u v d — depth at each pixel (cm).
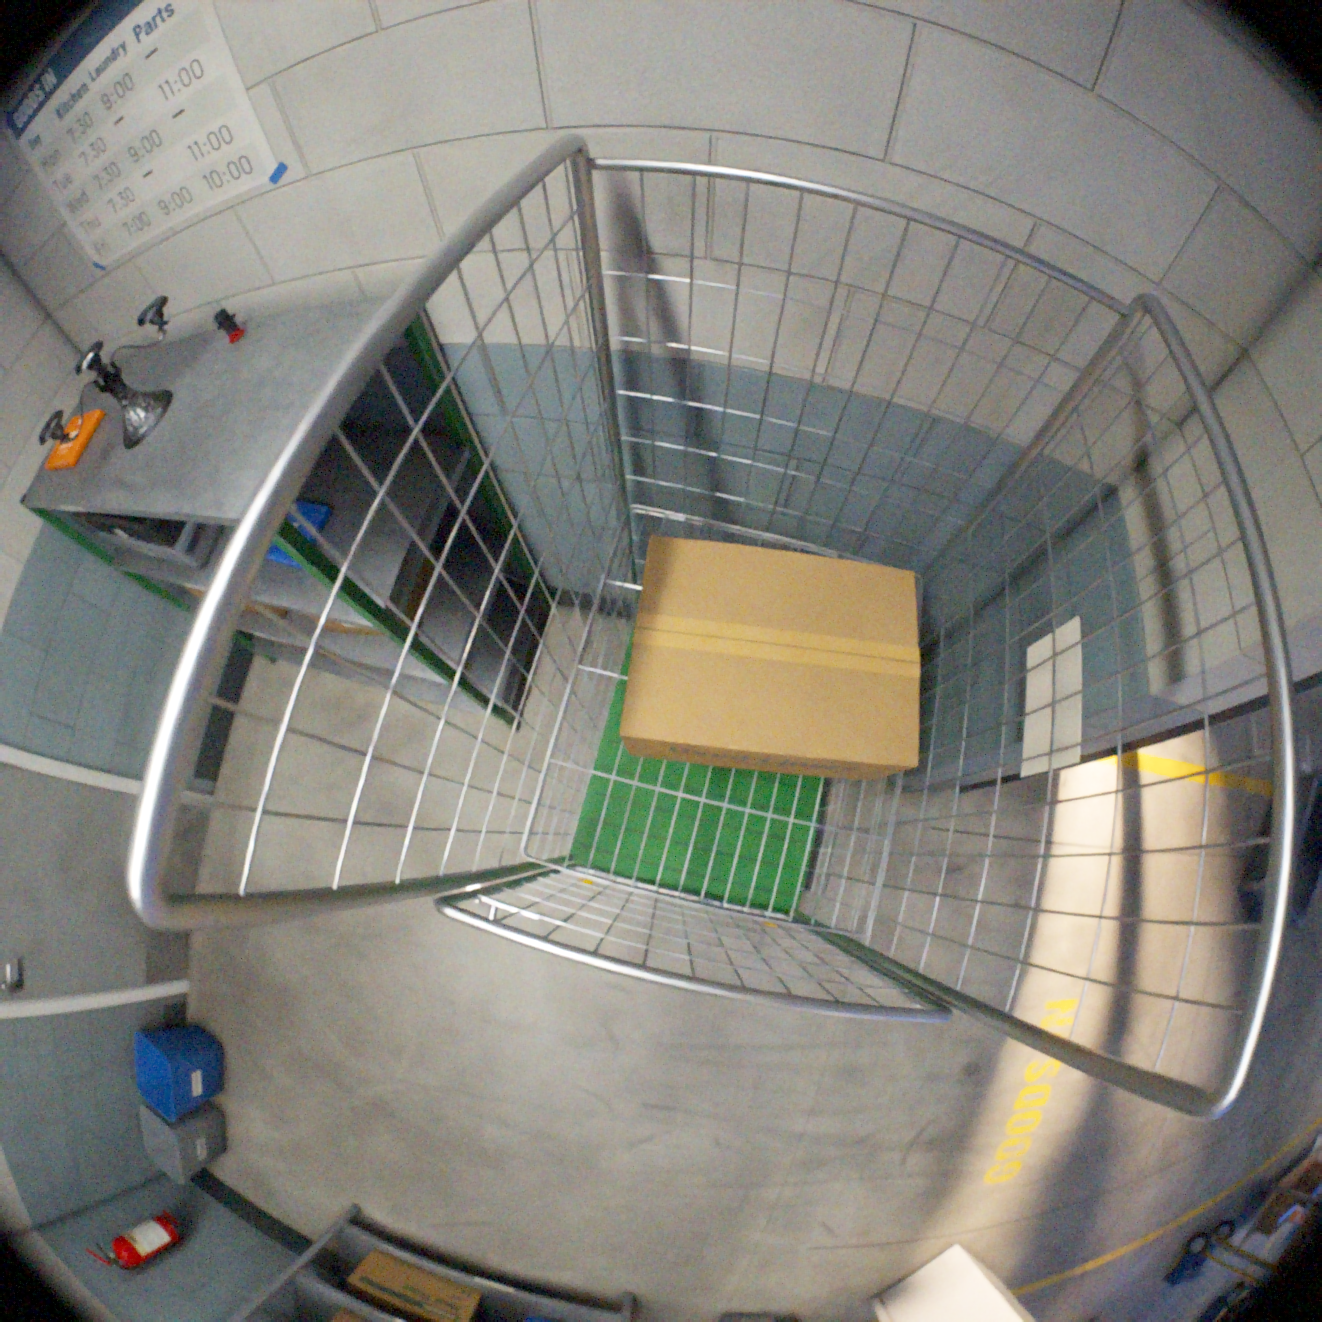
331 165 45.1
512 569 176.2
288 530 61.0
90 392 75.0
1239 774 166.3
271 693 189.4
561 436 105.7
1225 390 41.4
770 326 69.5
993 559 107.9
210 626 21.8
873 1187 126.7
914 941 158.6
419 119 40.1
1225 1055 117.6
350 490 103.9
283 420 61.3
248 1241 86.0
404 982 156.5
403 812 175.4
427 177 49.6
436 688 172.3
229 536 102.3
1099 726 79.2
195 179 39.6
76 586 98.6
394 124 40.3
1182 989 137.3
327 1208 118.2
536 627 195.3
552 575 174.4
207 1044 133.4
